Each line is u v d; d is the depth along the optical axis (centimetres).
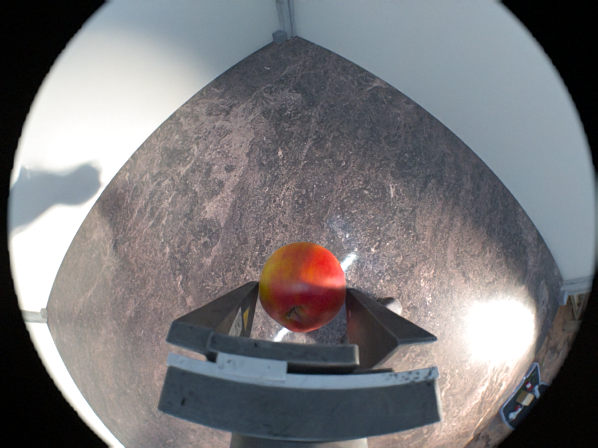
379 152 37.4
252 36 41.6
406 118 38.9
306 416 5.2
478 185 35.0
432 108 37.6
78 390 27.4
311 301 14.1
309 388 6.0
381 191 35.8
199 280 34.1
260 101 41.6
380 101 40.1
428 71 31.3
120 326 32.6
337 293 15.0
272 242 34.9
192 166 39.1
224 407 5.2
